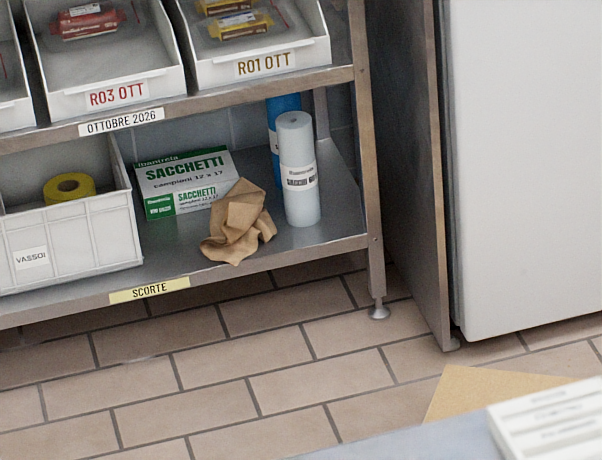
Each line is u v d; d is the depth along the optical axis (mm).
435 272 3060
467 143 2884
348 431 3002
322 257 3160
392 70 3056
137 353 3248
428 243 3066
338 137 3500
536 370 3095
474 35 2779
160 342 3271
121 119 2905
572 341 3156
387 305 3305
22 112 2870
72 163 3314
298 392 3106
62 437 3056
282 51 2939
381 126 3240
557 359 3116
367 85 2997
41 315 3067
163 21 3012
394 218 3298
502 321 3104
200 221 3243
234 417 3063
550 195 2986
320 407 3065
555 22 2806
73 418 3099
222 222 3129
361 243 3167
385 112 3182
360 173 3103
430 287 3123
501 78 2835
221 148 3359
